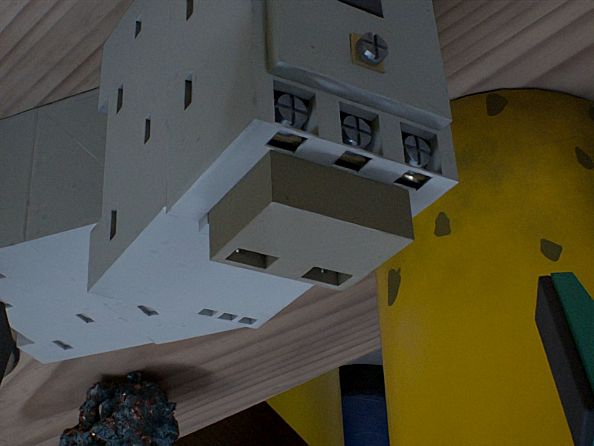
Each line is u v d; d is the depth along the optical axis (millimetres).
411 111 198
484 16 273
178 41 223
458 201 290
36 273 291
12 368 402
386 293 305
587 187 288
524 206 282
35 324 321
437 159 202
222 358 465
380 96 194
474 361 266
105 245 234
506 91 300
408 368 284
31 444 565
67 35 272
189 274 233
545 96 300
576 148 292
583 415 130
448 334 275
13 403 508
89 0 261
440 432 266
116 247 227
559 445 247
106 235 235
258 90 183
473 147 294
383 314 307
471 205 287
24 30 269
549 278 156
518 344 263
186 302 245
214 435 734
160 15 239
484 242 280
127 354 457
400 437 282
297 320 433
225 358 465
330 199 190
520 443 250
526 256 274
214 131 194
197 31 214
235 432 748
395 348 293
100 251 237
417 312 286
